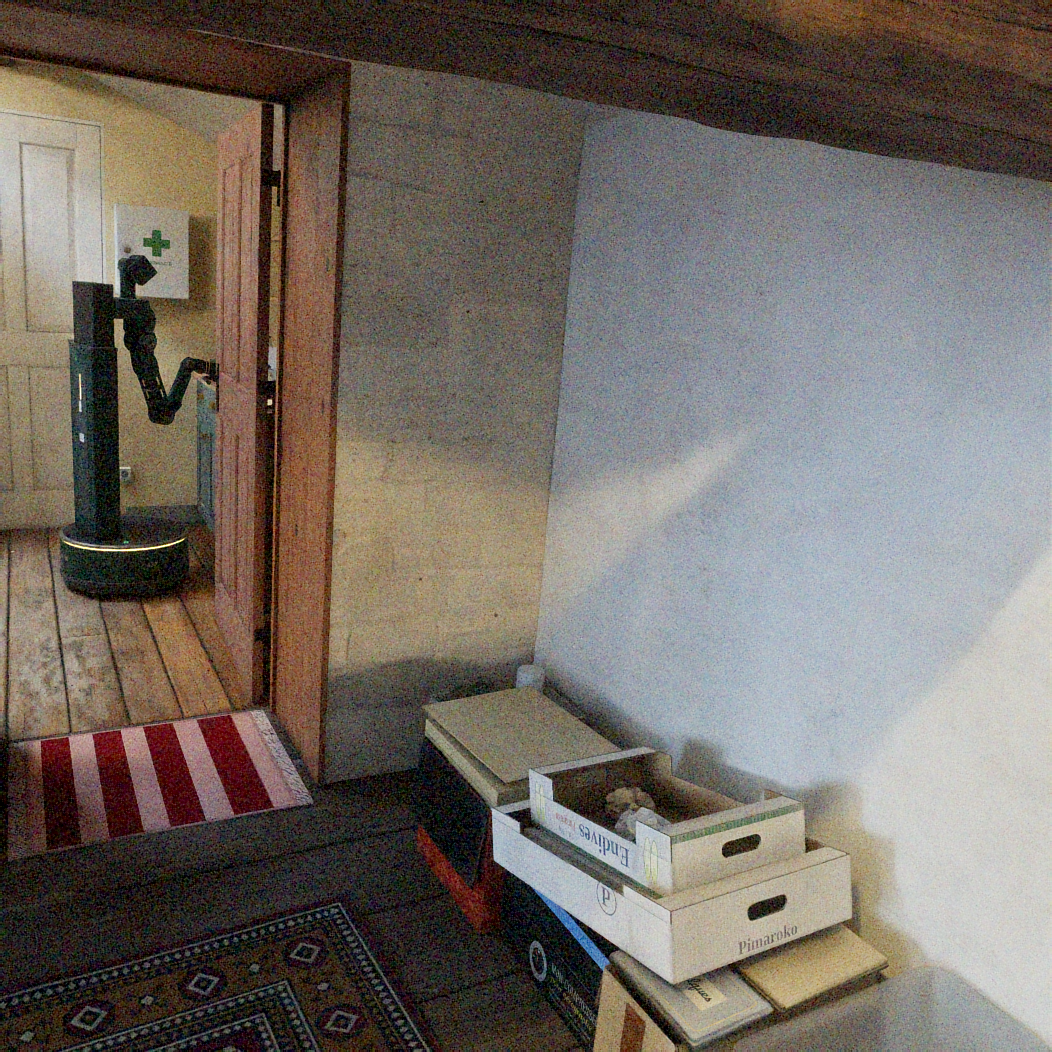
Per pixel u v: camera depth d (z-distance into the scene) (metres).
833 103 0.747
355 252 2.225
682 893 1.437
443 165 2.272
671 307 2.143
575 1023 1.744
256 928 1.960
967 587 1.497
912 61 0.657
